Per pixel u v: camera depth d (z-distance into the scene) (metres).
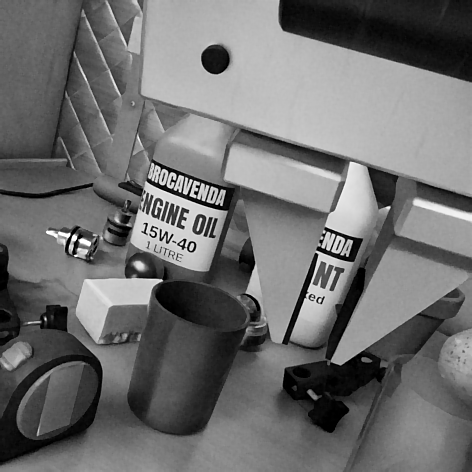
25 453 0.313
